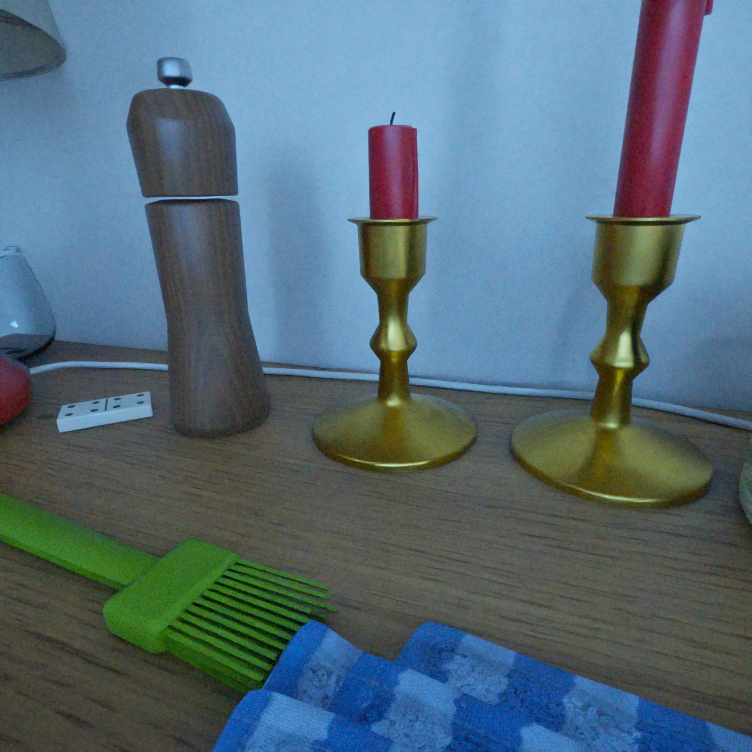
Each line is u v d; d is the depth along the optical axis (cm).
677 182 27.0
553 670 12.6
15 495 21.5
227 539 18.5
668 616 14.8
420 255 22.7
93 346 43.2
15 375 28.6
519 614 14.9
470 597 15.6
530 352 32.7
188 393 25.6
